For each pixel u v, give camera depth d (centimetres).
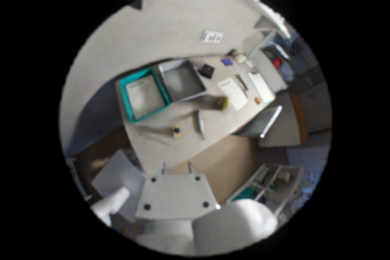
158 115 39.0
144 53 34.3
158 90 40.5
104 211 14.2
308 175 97.9
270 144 117.5
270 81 72.8
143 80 39.6
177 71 46.6
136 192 41.3
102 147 80.1
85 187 51.8
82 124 40.7
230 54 67.0
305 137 76.5
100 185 33.5
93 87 29.3
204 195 6.8
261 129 46.0
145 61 39.4
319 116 92.1
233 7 21.4
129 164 45.0
